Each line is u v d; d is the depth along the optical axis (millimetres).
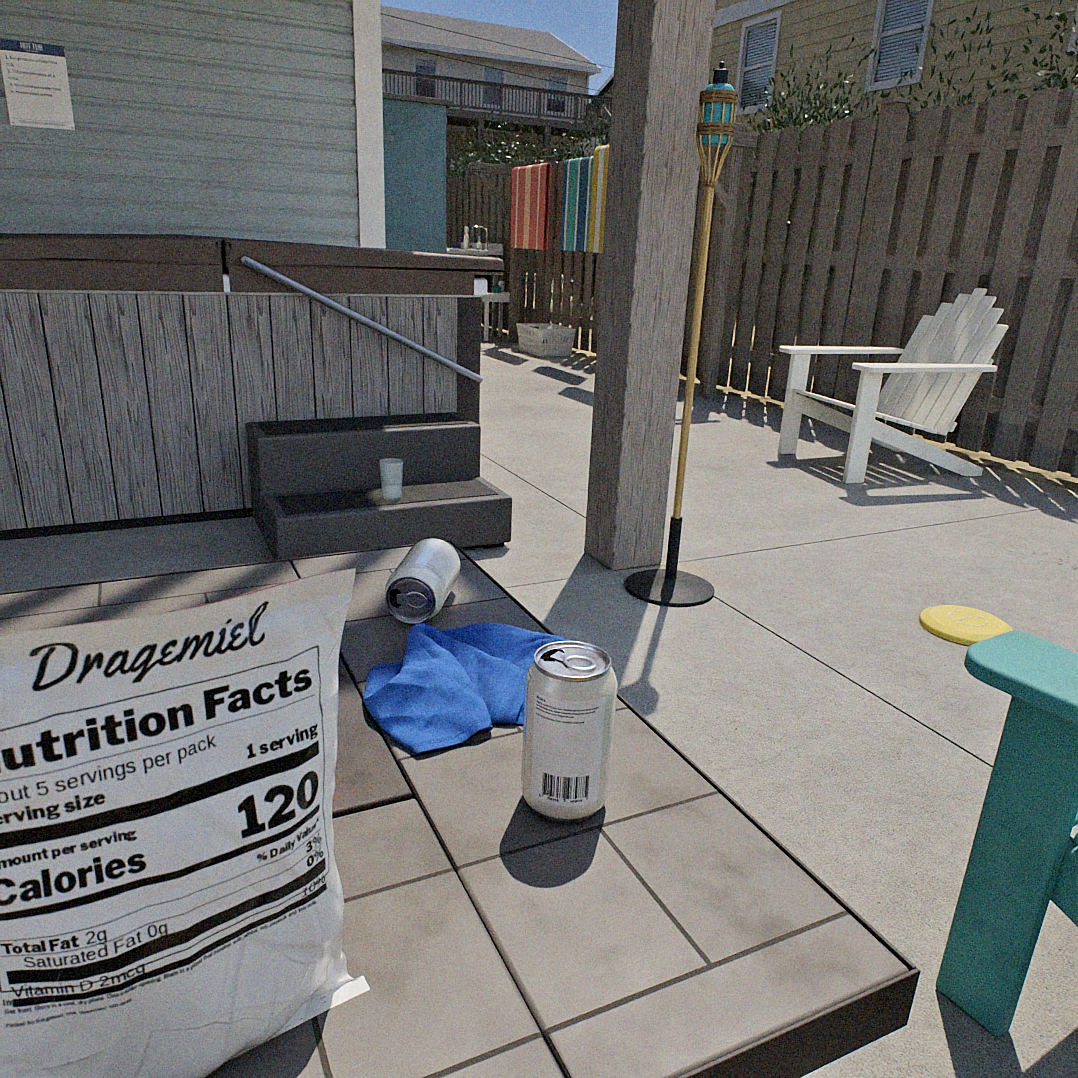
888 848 1517
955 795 1675
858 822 1583
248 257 2785
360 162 5149
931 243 4636
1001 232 4264
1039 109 4022
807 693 2043
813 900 543
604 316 2619
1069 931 1344
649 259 2448
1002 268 4280
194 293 2807
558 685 566
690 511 3436
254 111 4830
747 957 497
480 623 848
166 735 356
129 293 2730
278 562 1067
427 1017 450
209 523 3065
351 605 951
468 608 956
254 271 2840
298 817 397
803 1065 468
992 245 4376
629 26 2324
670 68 2287
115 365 2781
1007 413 4344
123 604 930
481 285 3254
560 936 507
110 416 2824
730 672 2130
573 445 4495
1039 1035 1160
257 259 2834
